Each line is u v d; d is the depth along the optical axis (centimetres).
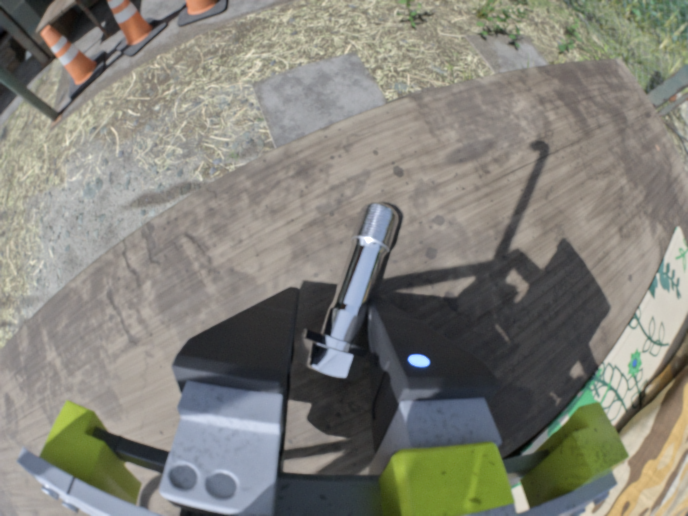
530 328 13.1
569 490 5.1
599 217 14.0
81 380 11.9
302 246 13.2
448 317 13.0
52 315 12.2
